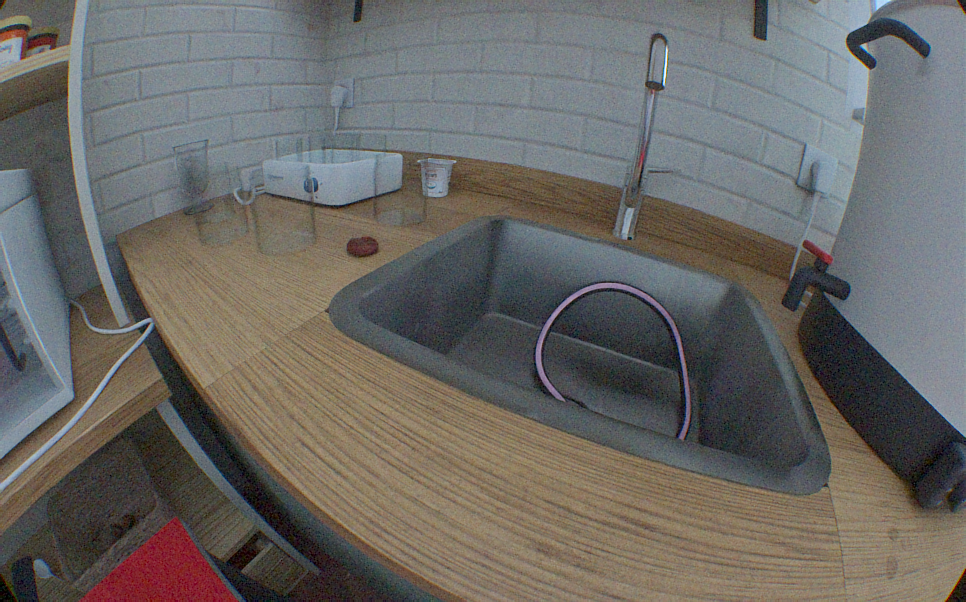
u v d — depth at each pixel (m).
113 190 0.346
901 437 0.095
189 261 0.308
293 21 0.562
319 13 0.612
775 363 0.240
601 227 0.548
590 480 0.147
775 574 0.079
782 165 0.394
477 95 0.602
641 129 0.402
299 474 0.131
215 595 0.147
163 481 0.413
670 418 0.400
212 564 0.179
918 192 0.089
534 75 0.537
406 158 0.720
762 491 0.126
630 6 0.400
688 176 0.493
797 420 0.174
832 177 0.339
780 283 0.438
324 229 0.423
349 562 0.421
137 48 0.269
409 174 0.734
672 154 0.491
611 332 0.514
